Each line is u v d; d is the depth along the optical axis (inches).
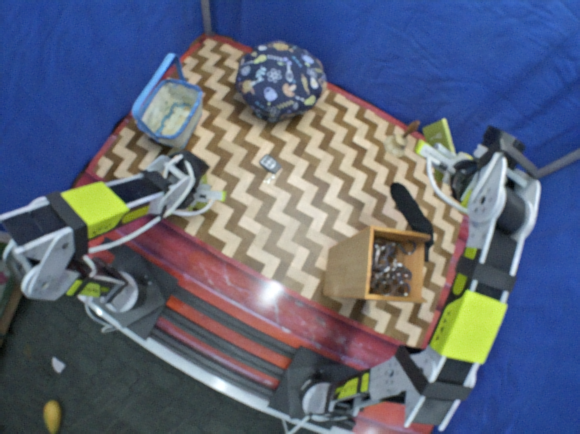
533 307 21.90
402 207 32.26
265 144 32.29
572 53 15.33
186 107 31.85
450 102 29.45
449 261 31.21
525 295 23.89
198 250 27.90
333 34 29.23
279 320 26.97
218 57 35.48
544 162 27.22
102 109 27.07
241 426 47.26
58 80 18.74
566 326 16.83
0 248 37.55
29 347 43.71
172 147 30.65
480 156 11.69
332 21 27.74
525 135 26.37
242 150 31.68
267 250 28.78
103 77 24.22
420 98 31.35
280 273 28.27
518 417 16.08
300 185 31.37
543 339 18.55
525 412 15.67
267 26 32.52
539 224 26.25
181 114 31.91
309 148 32.91
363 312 28.15
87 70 21.87
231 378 23.72
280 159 31.97
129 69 27.39
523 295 24.19
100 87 24.88
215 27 35.76
